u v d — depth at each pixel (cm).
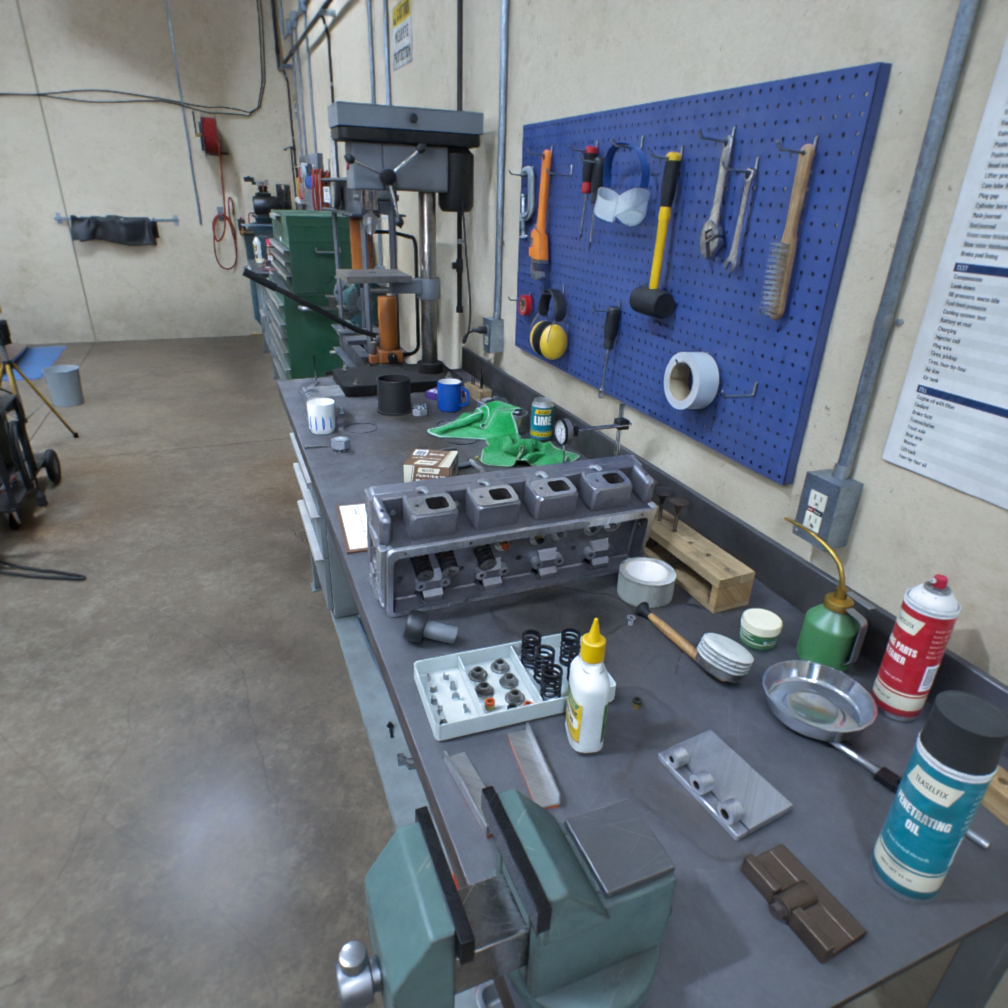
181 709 217.4
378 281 222.6
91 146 636.2
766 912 68.8
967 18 82.5
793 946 65.7
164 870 166.5
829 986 62.5
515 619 114.6
